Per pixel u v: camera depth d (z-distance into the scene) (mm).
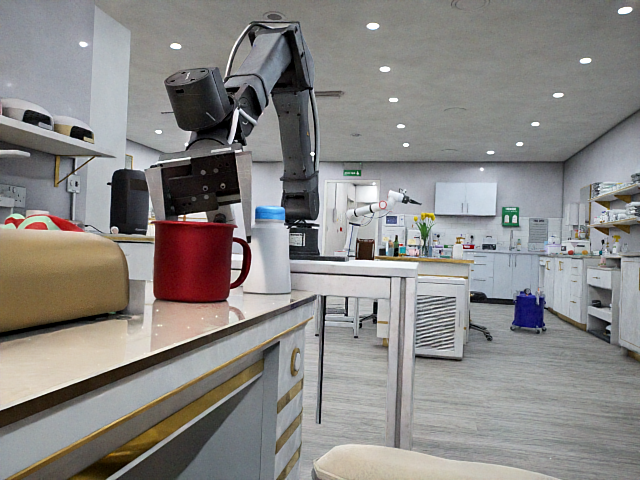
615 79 4611
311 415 2501
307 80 918
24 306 304
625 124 5896
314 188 1024
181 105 619
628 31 3628
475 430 2381
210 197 606
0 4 2021
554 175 8726
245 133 737
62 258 338
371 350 4156
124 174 2282
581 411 2740
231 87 744
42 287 318
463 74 4639
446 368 3622
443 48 4063
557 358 4133
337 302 7673
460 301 3879
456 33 3775
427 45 4016
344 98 5533
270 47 825
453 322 3890
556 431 2412
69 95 2415
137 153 8550
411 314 819
